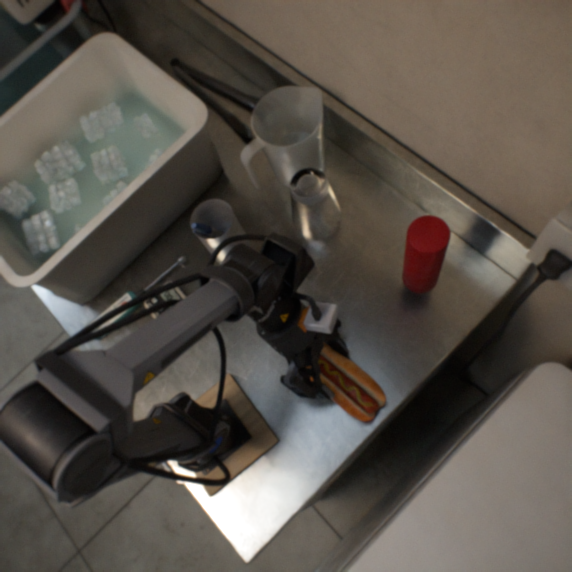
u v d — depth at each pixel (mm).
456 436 935
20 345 1936
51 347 1908
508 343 1132
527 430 730
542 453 716
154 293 518
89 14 1207
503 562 682
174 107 921
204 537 1583
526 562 677
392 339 817
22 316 1977
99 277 911
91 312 938
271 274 571
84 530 1660
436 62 628
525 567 676
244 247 590
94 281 908
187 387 855
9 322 1979
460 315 809
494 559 685
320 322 631
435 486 728
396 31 642
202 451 625
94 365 440
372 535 785
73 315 943
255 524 764
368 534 851
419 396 1602
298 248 628
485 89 598
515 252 752
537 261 701
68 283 858
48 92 925
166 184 871
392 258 863
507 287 810
